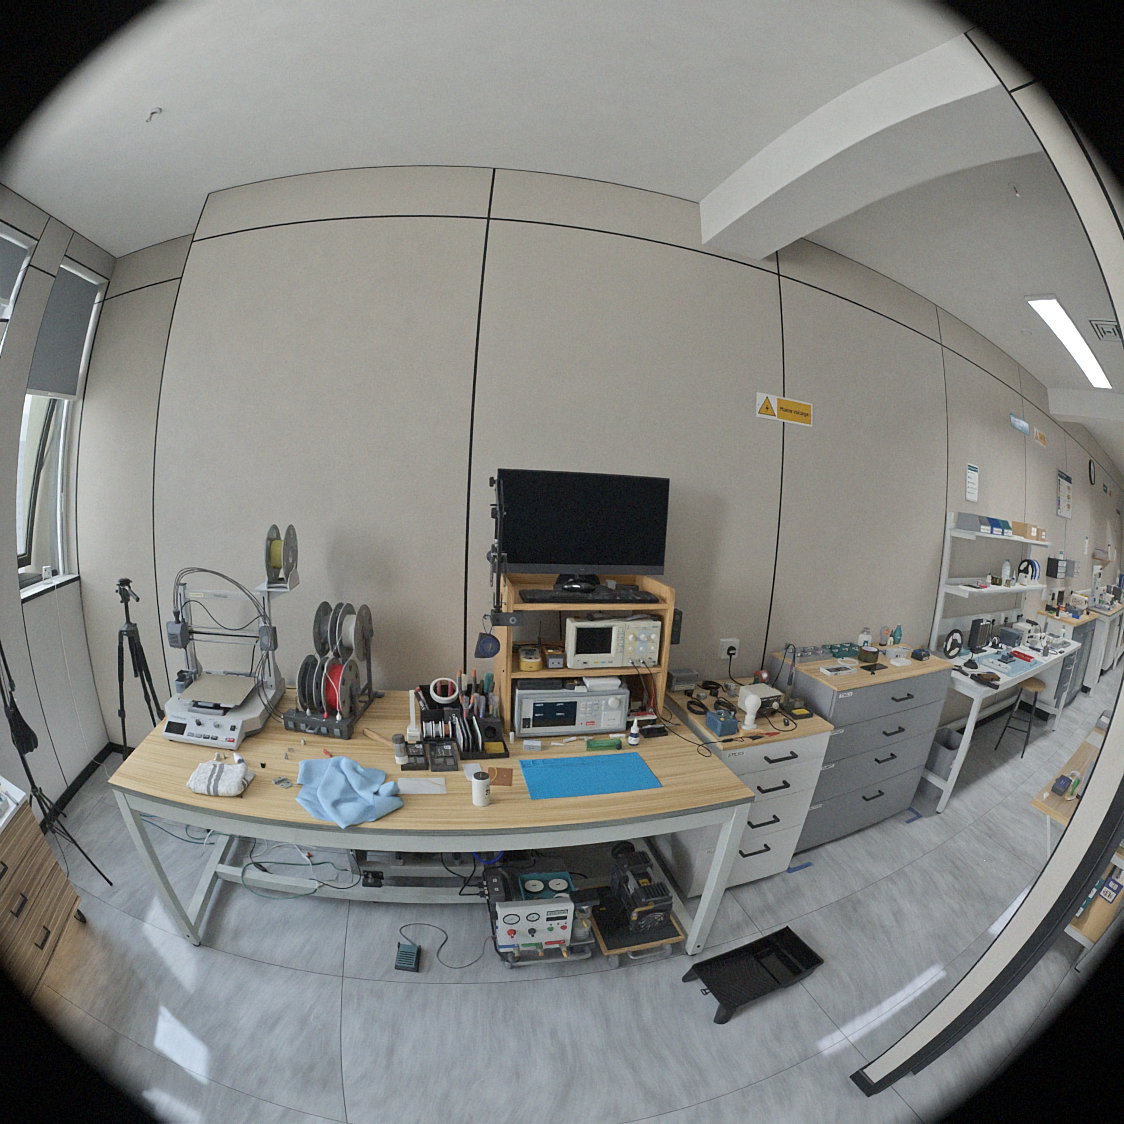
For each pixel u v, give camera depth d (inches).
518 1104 29.50
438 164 67.86
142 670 78.00
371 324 71.15
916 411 92.70
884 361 89.26
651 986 51.39
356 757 57.37
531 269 74.32
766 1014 41.93
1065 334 61.15
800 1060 30.28
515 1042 41.09
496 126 56.96
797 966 50.14
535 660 67.18
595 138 59.84
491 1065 36.49
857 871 69.54
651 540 76.41
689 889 68.81
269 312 67.35
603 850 84.36
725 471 85.25
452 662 81.18
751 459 85.90
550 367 77.35
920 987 34.34
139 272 71.54
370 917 61.91
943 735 94.56
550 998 49.66
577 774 57.80
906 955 43.63
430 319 72.78
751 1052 35.04
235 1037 27.99
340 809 45.55
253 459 70.64
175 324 63.64
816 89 34.39
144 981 28.22
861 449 90.53
